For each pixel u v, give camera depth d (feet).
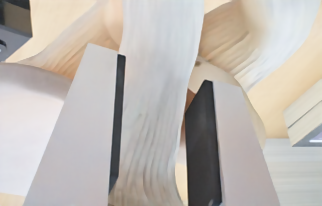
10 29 1.228
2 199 2.796
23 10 1.271
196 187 0.420
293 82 2.272
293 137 2.411
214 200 0.389
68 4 1.671
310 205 2.603
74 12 1.705
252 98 2.330
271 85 2.264
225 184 0.396
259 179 0.410
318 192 2.647
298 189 2.619
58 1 1.654
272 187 0.409
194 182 0.426
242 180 0.404
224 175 0.401
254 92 2.291
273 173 2.611
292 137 2.417
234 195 0.392
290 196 2.590
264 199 0.399
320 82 2.280
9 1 1.257
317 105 2.290
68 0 1.657
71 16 1.719
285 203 2.566
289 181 2.619
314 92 2.307
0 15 1.224
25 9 1.276
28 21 1.267
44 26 1.738
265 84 2.250
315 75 2.252
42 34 1.769
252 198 0.396
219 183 0.399
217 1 1.768
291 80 2.256
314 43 2.056
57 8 1.679
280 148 2.682
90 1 1.675
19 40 1.260
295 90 2.330
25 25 1.257
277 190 2.581
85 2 1.675
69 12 1.702
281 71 2.185
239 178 0.404
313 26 1.965
